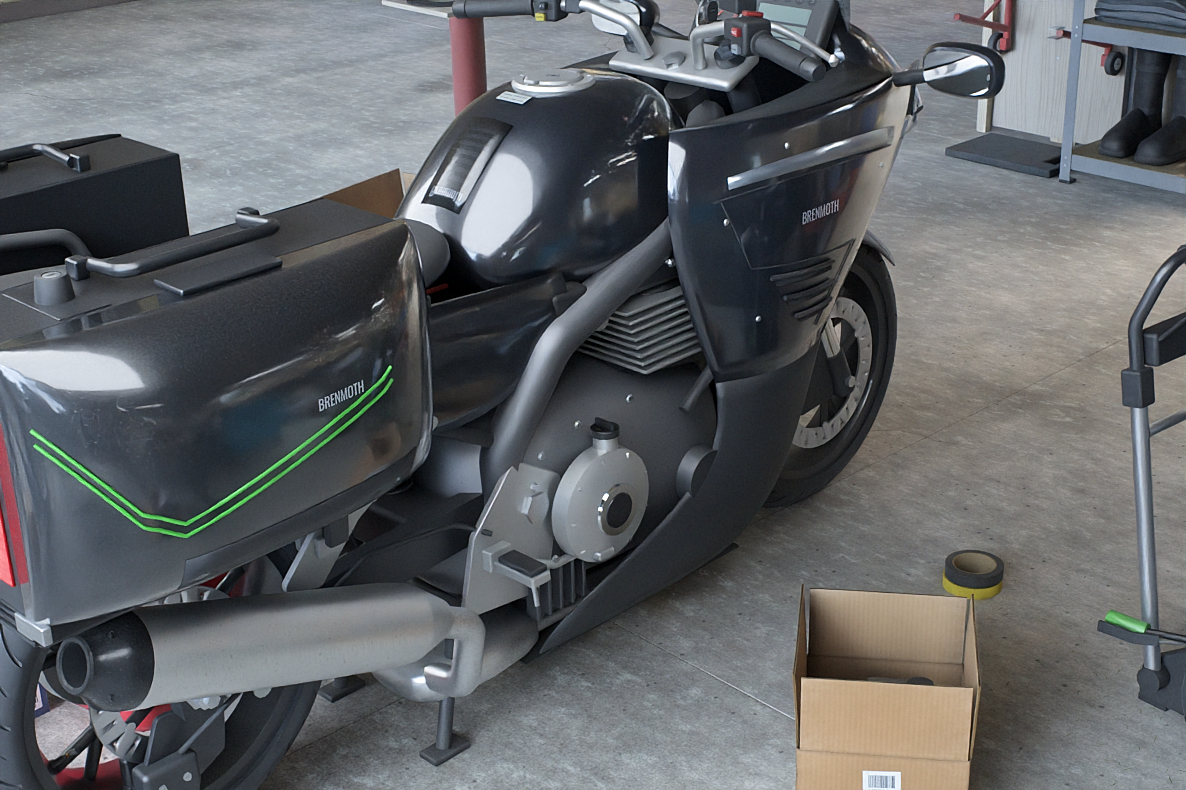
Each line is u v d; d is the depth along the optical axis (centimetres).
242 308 191.3
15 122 665.9
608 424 271.0
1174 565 327.8
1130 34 523.6
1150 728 279.5
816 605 272.4
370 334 200.9
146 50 781.2
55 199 235.8
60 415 178.2
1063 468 367.0
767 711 286.8
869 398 359.5
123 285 196.5
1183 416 275.1
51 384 177.8
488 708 289.8
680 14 824.2
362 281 202.2
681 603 319.7
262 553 199.6
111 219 242.9
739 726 283.1
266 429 190.2
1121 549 334.1
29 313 188.9
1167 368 415.0
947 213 530.5
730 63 286.9
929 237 509.8
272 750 255.9
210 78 726.1
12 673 219.7
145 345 182.7
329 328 196.4
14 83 727.3
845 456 356.9
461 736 282.6
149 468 182.0
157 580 189.1
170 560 188.1
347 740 282.4
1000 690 290.7
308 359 193.7
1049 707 285.7
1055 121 596.2
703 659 302.0
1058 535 339.9
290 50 773.0
